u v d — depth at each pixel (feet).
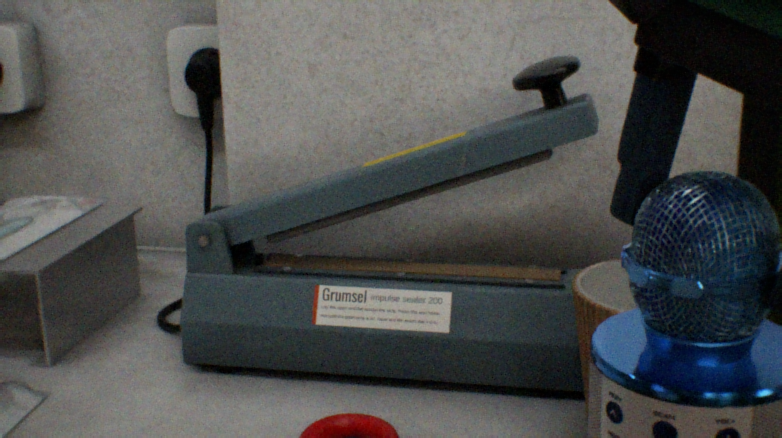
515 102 2.359
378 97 2.422
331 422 2.040
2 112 3.112
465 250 2.487
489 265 2.344
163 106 3.126
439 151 2.194
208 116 2.907
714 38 0.974
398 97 2.412
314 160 2.500
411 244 2.511
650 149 1.110
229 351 2.338
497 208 2.440
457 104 2.388
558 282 2.227
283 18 2.414
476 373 2.229
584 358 1.853
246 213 2.327
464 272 2.293
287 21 2.414
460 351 2.222
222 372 2.376
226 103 2.504
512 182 2.415
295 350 2.303
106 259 2.677
